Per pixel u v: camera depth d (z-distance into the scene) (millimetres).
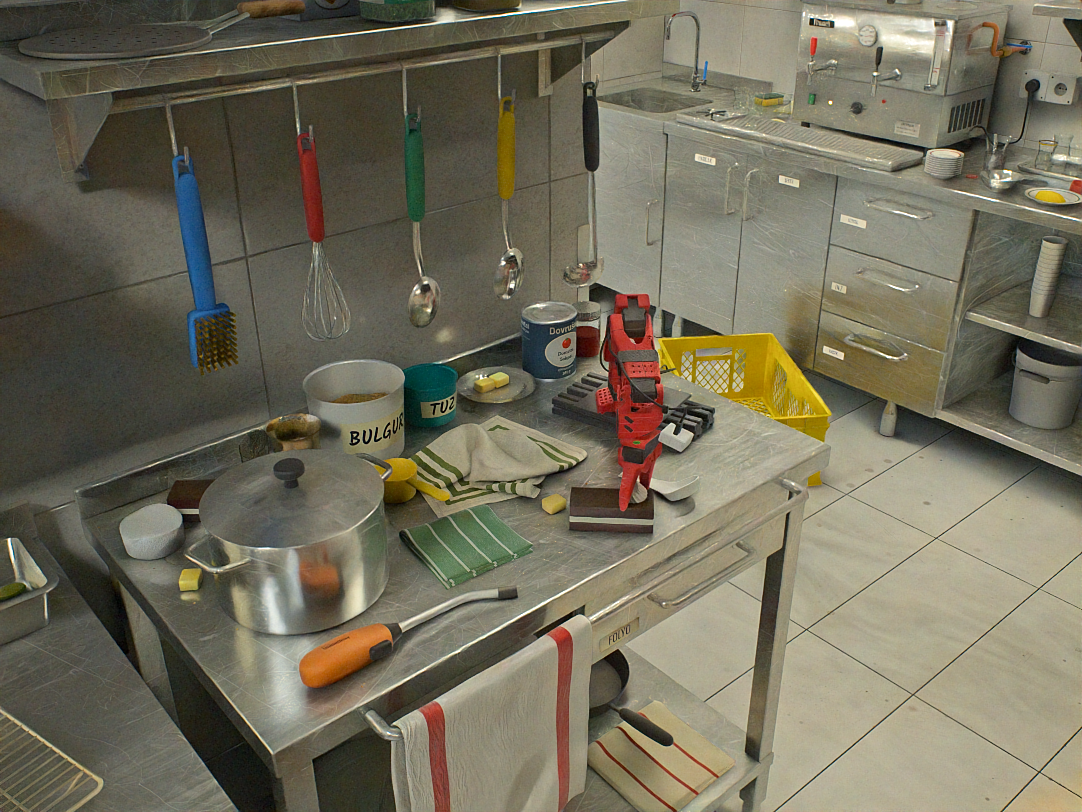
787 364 3424
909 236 3123
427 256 1780
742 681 2455
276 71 1486
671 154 3757
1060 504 3108
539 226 1925
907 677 2464
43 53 1124
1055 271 2990
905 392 3308
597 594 1406
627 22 1605
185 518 1501
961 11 3098
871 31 3245
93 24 1289
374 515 1294
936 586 2767
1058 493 3161
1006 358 3443
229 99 1456
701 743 2041
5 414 1409
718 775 1973
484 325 1923
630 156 3920
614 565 1410
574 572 1396
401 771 1220
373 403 1573
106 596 1609
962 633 2601
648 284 4064
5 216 1320
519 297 1956
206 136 1453
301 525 1245
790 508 1564
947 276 3068
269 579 1241
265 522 1248
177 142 1430
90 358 1458
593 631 1481
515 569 1402
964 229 2981
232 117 1468
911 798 2150
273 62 1222
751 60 4087
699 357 3607
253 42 1216
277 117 1512
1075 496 3146
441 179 1742
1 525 1434
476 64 1706
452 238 1802
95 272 1420
